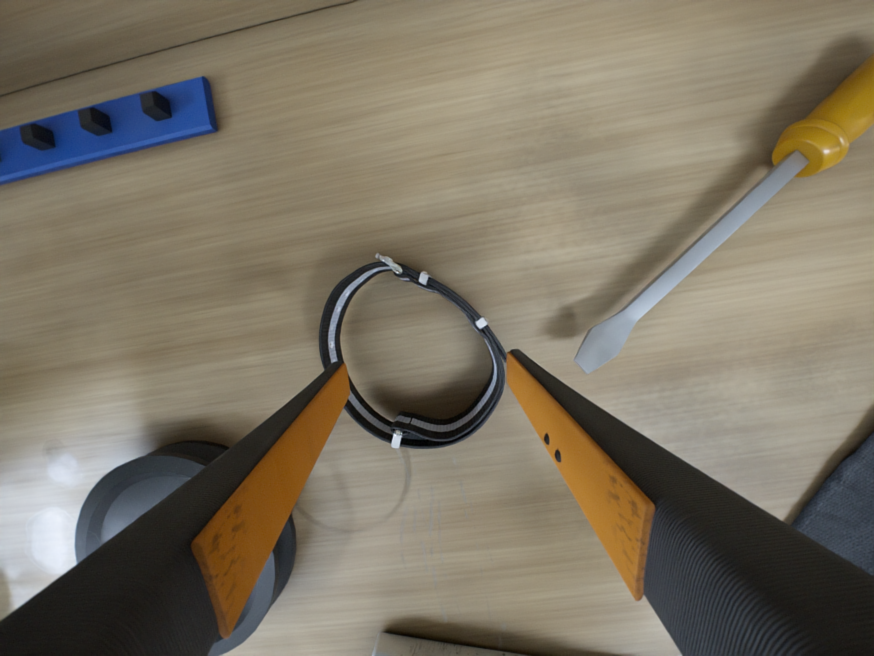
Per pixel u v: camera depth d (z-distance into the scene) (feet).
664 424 0.566
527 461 0.586
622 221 0.550
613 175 0.547
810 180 0.526
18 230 0.624
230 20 0.547
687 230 0.544
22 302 0.633
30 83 0.591
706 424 0.561
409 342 0.587
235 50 0.575
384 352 0.591
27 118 0.609
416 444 0.518
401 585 0.616
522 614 0.604
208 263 0.602
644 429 0.569
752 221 0.536
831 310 0.536
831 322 0.537
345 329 0.593
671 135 0.537
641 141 0.540
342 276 0.587
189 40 0.569
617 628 0.594
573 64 0.540
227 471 0.164
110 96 0.596
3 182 0.610
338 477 0.611
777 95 0.522
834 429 0.547
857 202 0.523
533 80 0.546
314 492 0.616
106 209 0.610
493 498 0.594
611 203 0.550
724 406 0.557
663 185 0.542
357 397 0.570
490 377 0.568
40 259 0.625
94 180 0.608
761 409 0.553
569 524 0.588
